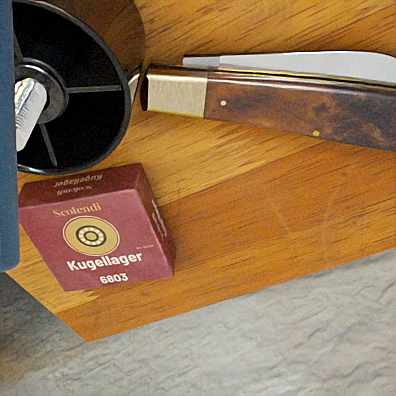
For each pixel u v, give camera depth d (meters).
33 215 0.226
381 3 0.180
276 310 0.385
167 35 0.190
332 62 0.186
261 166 0.227
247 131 0.216
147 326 0.439
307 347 0.349
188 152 0.224
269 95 0.189
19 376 0.478
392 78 0.190
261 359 0.360
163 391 0.381
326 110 0.192
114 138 0.168
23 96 0.151
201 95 0.190
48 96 0.164
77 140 0.188
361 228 0.248
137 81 0.172
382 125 0.195
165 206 0.244
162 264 0.243
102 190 0.219
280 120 0.195
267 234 0.253
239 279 0.275
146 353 0.417
